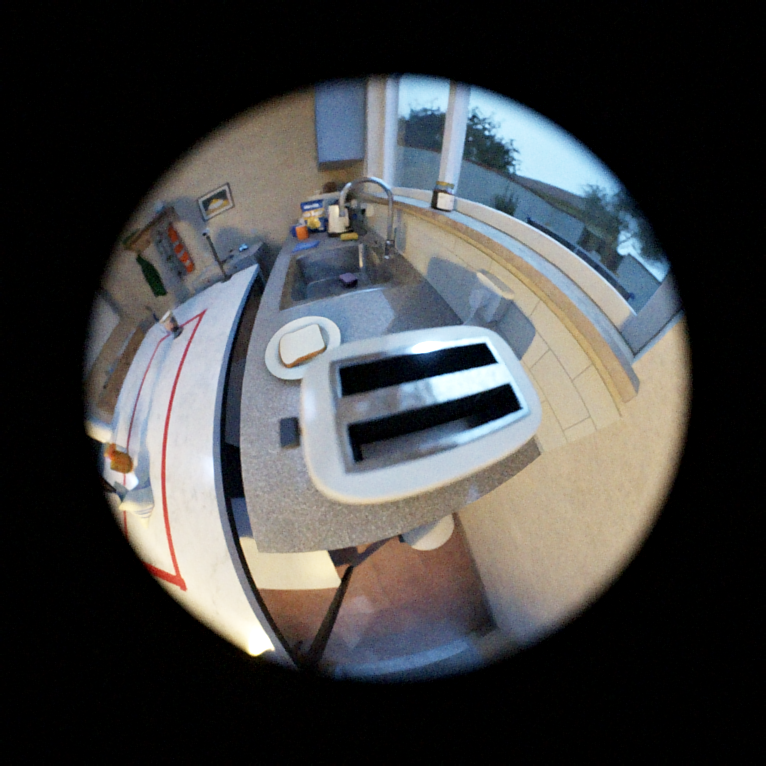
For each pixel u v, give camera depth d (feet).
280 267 2.260
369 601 1.949
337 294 1.766
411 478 0.400
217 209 2.920
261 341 1.433
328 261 2.710
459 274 1.472
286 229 5.137
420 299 1.763
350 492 0.378
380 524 0.797
